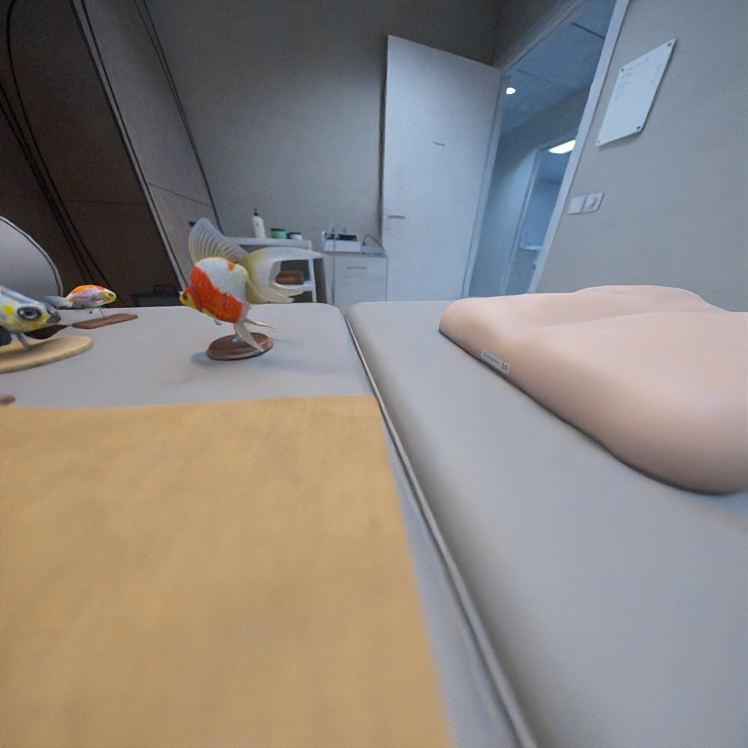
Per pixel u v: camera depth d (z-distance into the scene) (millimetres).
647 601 76
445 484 121
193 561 80
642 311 270
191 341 262
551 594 78
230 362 220
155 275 1808
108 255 1670
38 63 1158
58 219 1481
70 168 1401
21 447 119
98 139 1374
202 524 91
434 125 1770
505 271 3834
